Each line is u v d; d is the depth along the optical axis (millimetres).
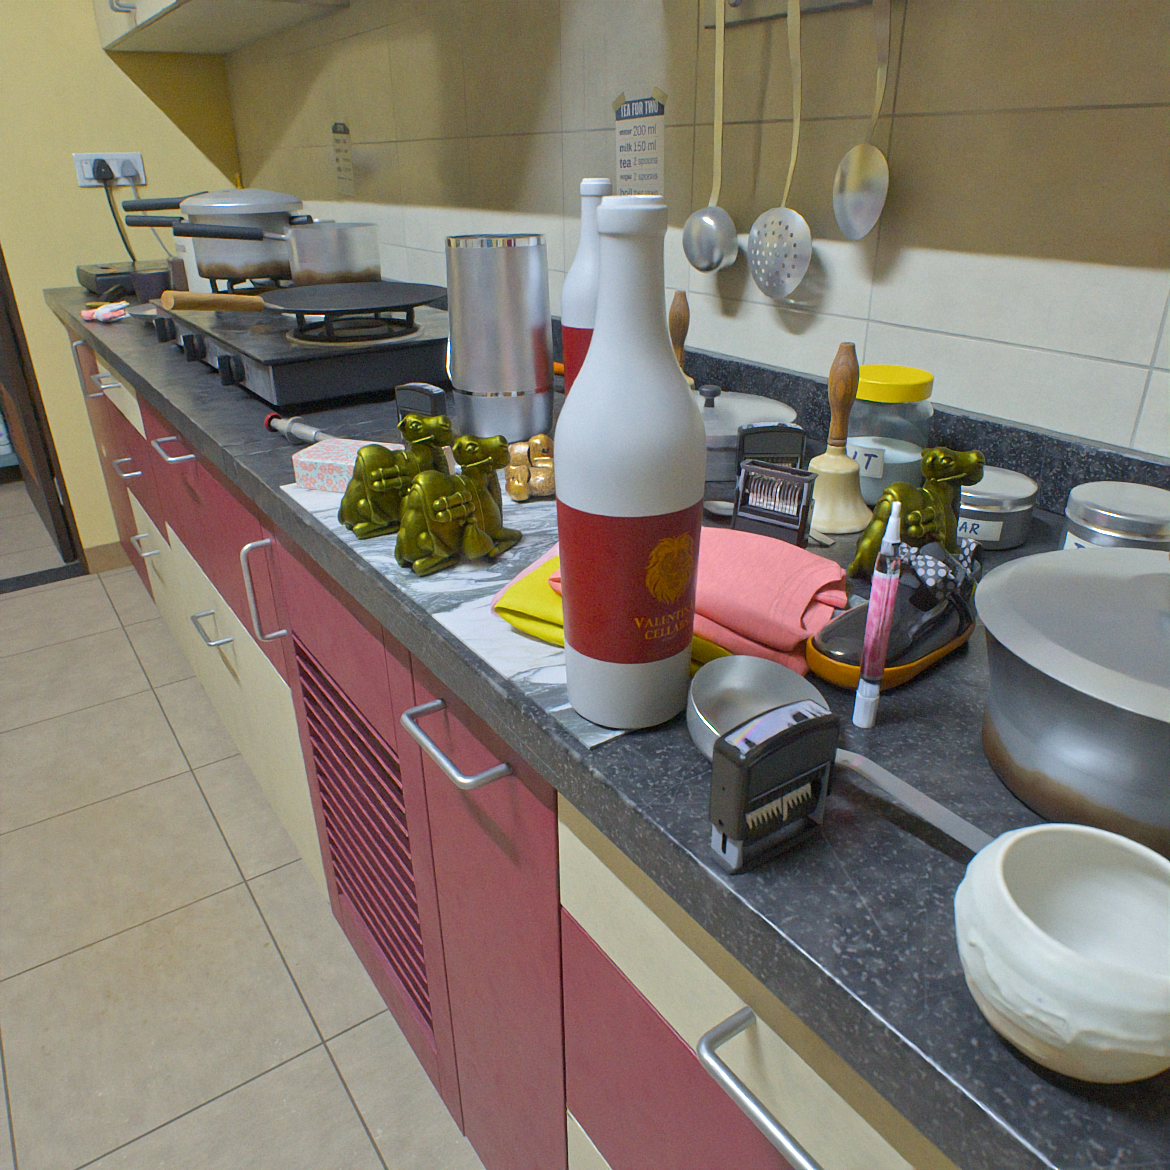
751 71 1012
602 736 515
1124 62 705
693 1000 534
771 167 1025
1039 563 492
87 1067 1270
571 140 1315
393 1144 1168
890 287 938
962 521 751
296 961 1441
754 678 520
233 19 1909
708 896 425
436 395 1004
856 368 757
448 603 672
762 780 397
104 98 2396
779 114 996
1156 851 411
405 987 1160
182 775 1883
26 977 1413
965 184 841
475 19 1437
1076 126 747
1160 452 761
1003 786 473
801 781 419
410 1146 1166
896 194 903
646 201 416
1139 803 405
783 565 669
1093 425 802
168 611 2219
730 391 1148
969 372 889
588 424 447
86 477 2709
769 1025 474
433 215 1726
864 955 374
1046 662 409
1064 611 435
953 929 386
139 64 2412
